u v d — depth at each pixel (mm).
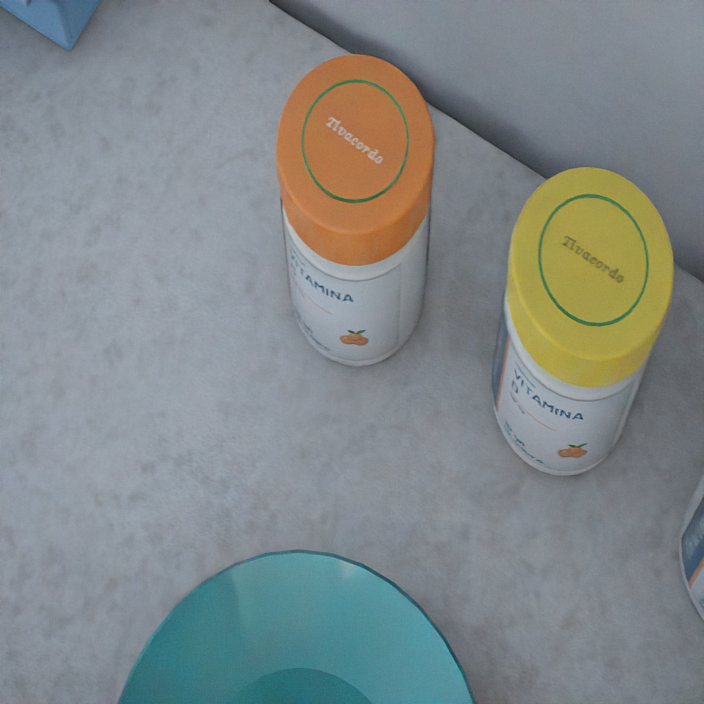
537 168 460
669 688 386
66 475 410
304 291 394
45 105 453
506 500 405
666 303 347
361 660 381
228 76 455
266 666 384
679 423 412
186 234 436
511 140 457
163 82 455
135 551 402
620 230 353
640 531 402
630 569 398
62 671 391
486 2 412
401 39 454
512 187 440
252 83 454
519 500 405
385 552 401
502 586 397
